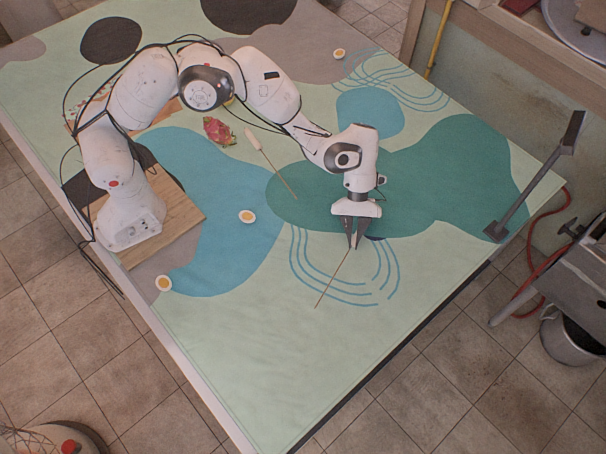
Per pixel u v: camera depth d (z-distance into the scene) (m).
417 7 1.995
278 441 1.135
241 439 1.139
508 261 2.298
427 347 2.077
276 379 1.209
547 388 1.998
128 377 1.989
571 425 1.925
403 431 1.902
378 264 1.379
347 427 1.906
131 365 2.015
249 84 1.019
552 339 2.002
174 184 1.493
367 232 1.433
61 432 1.760
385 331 1.278
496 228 1.413
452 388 1.991
